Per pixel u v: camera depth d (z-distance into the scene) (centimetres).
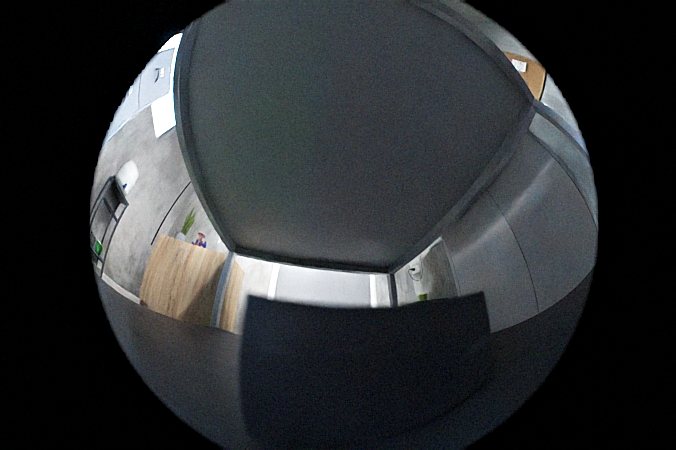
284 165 51.2
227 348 29.1
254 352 7.4
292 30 15.5
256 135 41.0
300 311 10.4
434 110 33.9
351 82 30.2
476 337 11.0
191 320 60.7
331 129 41.7
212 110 29.8
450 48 15.5
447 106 31.8
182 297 66.5
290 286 137.7
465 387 6.8
